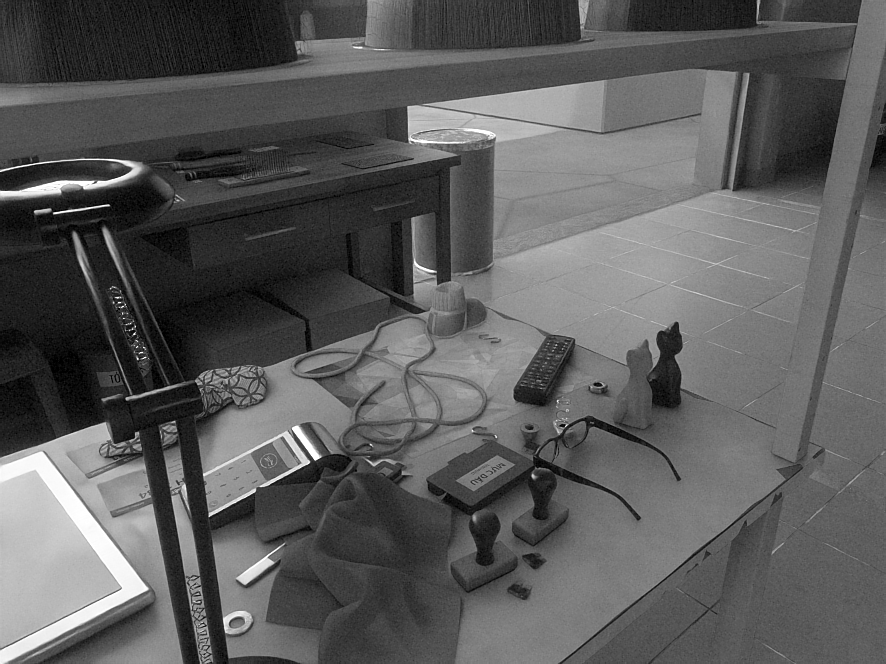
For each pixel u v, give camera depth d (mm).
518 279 3700
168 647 651
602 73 495
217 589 453
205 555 433
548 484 749
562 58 466
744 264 3851
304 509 767
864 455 2288
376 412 1006
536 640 653
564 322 3221
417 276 3758
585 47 499
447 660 632
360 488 743
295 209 2301
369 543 702
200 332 2555
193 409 374
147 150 2627
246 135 2848
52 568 711
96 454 923
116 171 585
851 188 750
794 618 1707
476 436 949
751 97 5139
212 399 1011
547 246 4161
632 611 690
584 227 4476
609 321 3223
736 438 937
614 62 499
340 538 700
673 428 960
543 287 3597
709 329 3136
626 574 724
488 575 708
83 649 651
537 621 672
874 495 2108
